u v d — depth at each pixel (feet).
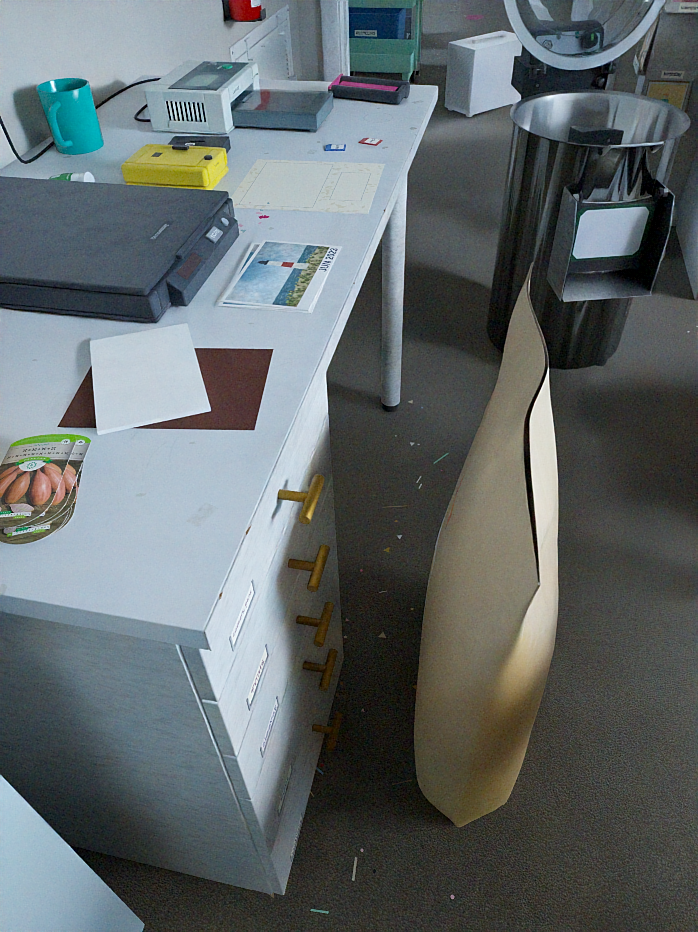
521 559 1.983
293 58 7.652
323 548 2.404
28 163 3.521
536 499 2.129
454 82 11.176
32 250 2.505
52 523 1.691
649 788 3.597
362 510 5.064
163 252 2.468
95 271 2.378
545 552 2.423
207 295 2.520
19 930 2.035
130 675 1.807
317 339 2.294
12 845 1.942
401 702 3.975
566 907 3.221
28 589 1.582
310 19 7.608
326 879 3.329
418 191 9.195
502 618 2.080
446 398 5.990
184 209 2.730
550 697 3.975
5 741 2.418
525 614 1.976
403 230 4.753
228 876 3.081
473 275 7.532
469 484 2.615
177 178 3.137
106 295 2.332
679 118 5.113
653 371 6.198
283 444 1.925
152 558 1.638
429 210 8.759
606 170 4.814
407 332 6.752
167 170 3.122
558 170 4.925
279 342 2.287
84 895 2.409
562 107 5.637
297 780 3.084
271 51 6.920
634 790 3.592
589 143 5.767
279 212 3.021
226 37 5.881
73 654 1.792
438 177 9.522
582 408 5.847
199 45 5.416
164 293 2.391
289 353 2.239
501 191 9.129
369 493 5.187
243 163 3.448
